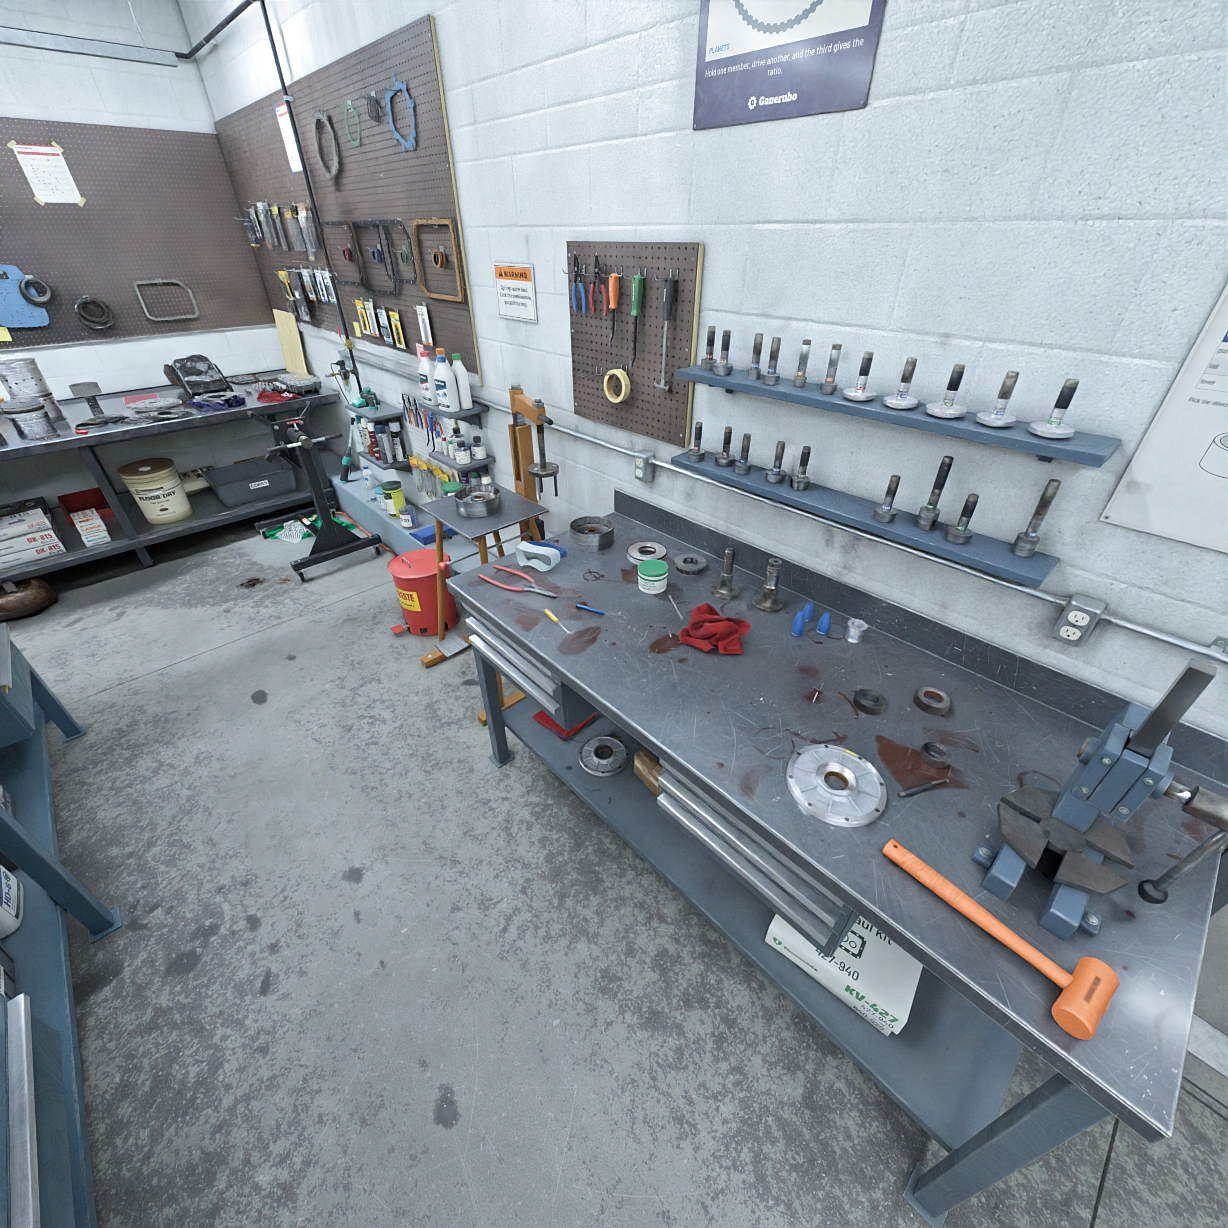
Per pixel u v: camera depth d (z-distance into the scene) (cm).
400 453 343.7
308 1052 147.9
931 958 87.0
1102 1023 78.6
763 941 149.6
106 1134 134.7
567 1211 123.6
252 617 314.8
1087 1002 76.8
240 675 273.7
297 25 254.2
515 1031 151.5
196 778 222.3
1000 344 111.3
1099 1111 79.3
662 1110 137.7
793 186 127.7
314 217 315.6
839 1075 143.1
